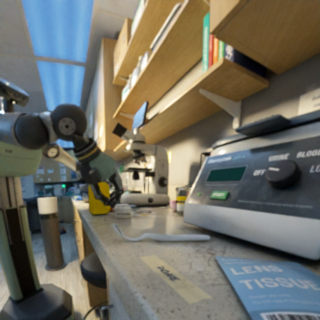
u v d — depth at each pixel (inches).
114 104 51.34
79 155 12.92
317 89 12.61
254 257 7.22
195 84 17.68
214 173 11.22
